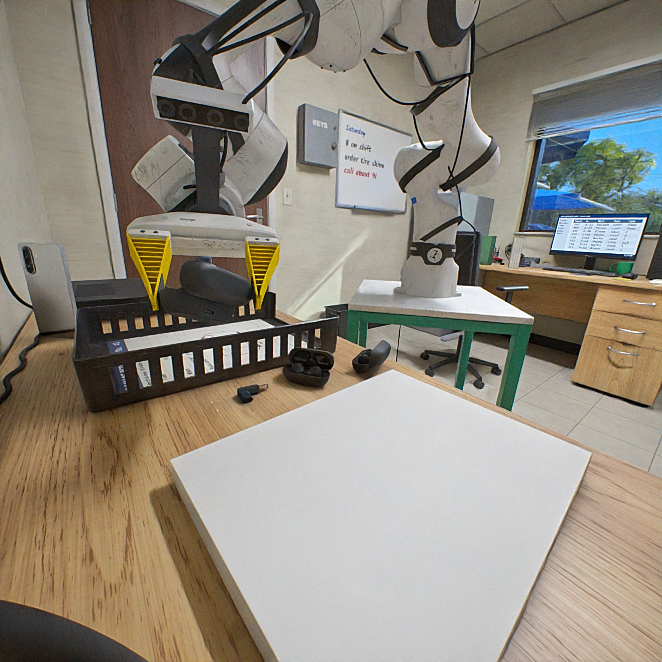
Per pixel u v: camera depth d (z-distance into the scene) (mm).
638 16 2062
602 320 1904
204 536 190
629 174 26563
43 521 204
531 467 242
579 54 2338
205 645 146
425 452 255
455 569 165
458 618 143
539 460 250
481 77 2918
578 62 2350
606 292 1868
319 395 383
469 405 330
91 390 316
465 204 2703
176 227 308
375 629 138
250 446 254
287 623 139
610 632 156
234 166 410
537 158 2737
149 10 1544
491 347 2773
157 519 210
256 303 254
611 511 230
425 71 587
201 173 323
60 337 540
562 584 179
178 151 334
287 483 218
